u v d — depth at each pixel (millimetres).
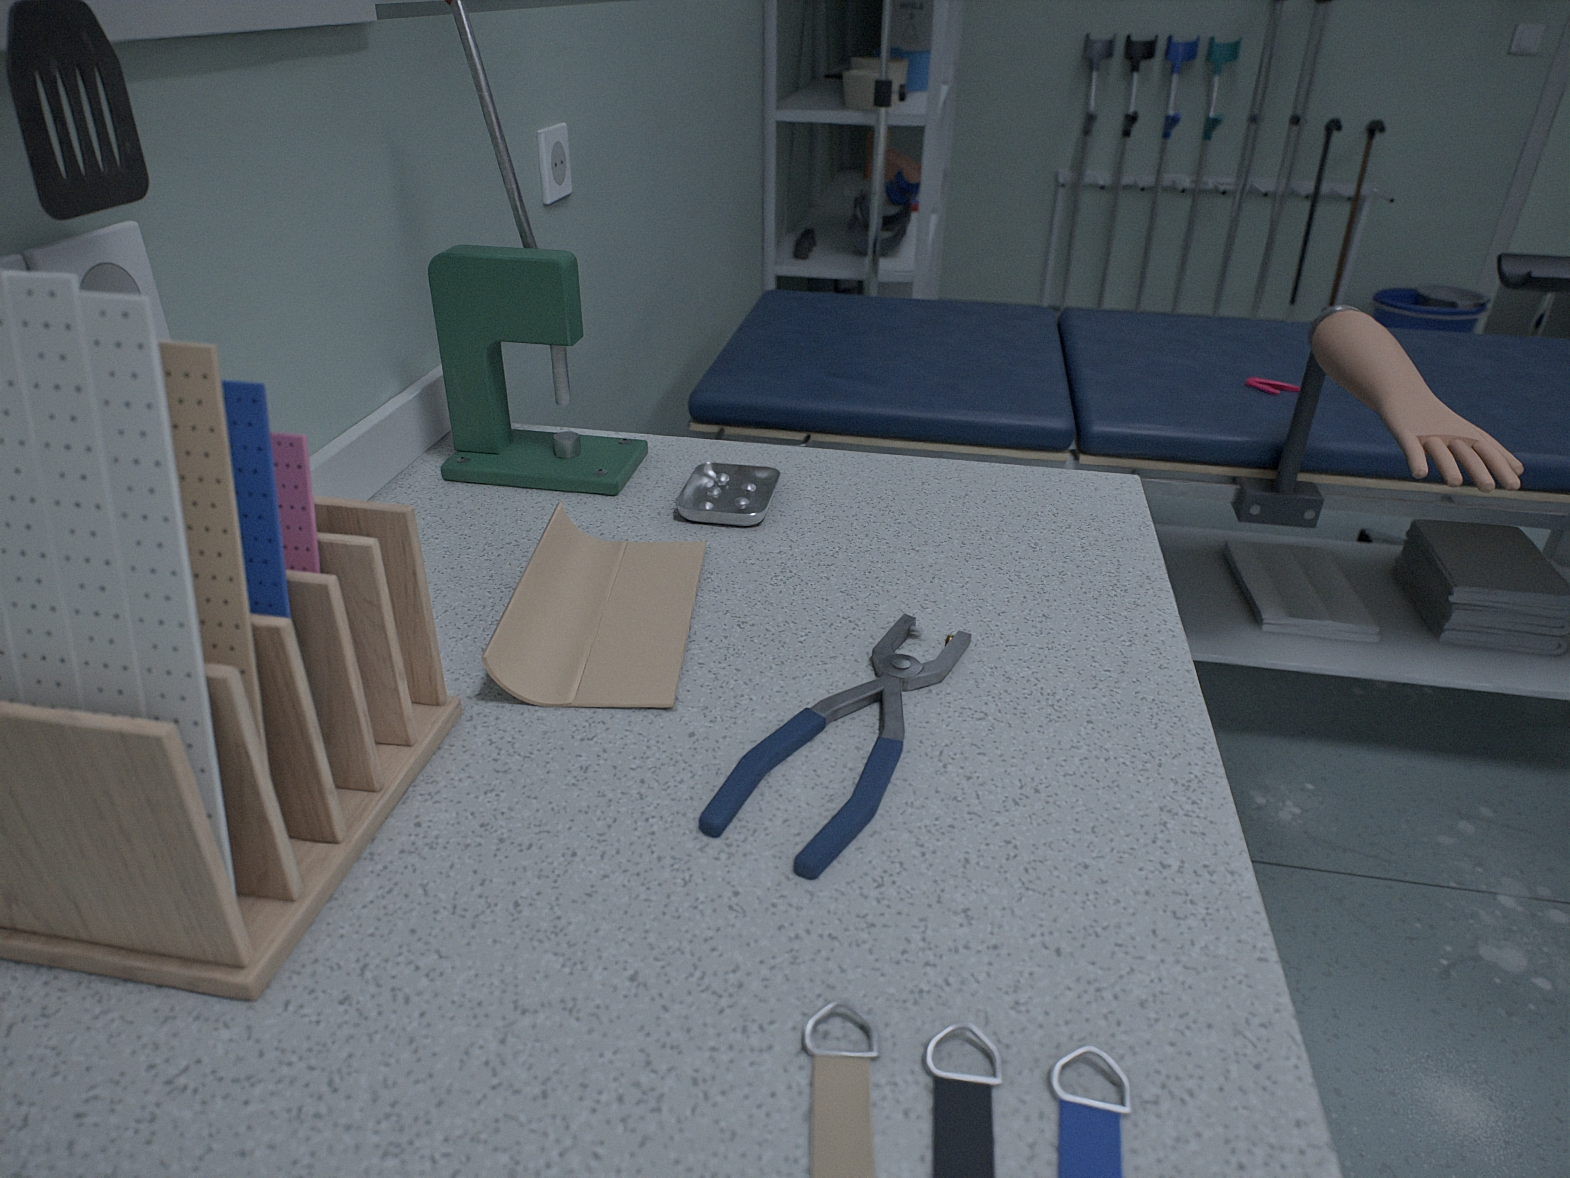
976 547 869
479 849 564
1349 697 2129
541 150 1254
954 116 3960
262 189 775
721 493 932
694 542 858
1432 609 1905
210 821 466
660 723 661
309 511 543
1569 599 1778
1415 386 1139
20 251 581
